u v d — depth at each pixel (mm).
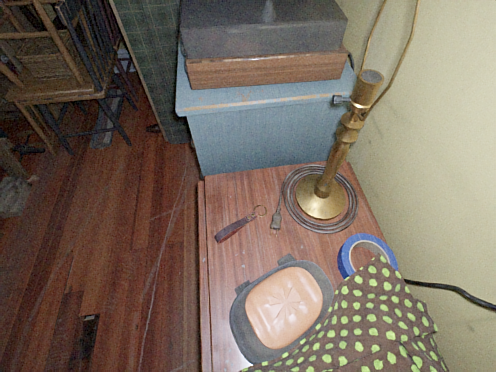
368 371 431
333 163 524
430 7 488
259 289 477
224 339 483
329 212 618
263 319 444
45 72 1309
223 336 486
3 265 1266
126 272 1248
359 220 625
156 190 1518
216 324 497
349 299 507
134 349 1069
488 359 452
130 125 1832
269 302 459
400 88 595
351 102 406
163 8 1062
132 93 1923
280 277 487
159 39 1156
